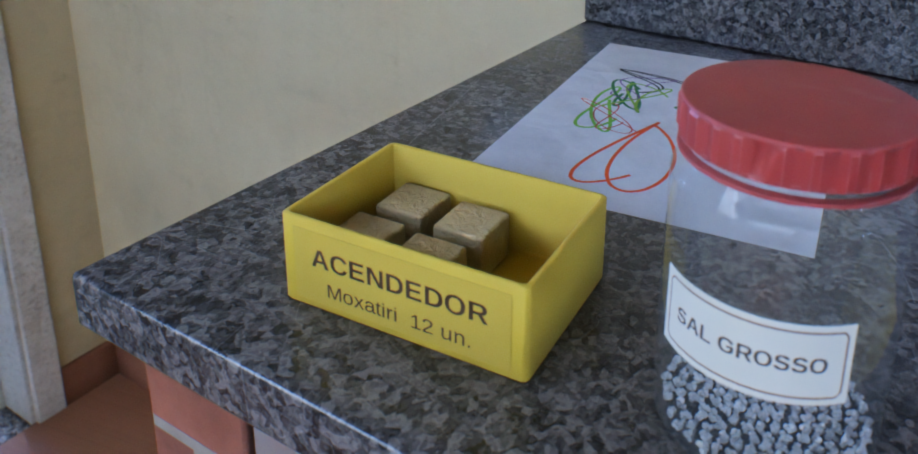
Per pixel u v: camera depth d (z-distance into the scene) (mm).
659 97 627
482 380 325
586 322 362
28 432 1428
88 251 1483
